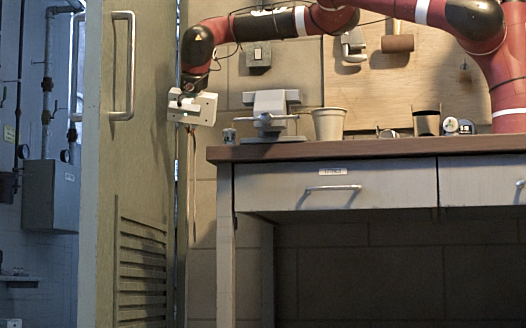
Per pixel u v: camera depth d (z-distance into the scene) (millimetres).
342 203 2092
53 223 4890
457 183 2043
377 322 2635
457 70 2679
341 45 2767
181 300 2766
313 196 2109
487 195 2024
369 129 2710
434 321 2600
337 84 2751
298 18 2479
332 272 2686
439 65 2692
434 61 2698
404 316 2621
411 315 2617
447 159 2056
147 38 2465
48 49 5124
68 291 5532
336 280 2680
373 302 2646
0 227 4697
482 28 2155
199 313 2754
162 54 2667
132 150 2265
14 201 4866
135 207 2285
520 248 2580
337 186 2062
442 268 2619
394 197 2068
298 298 2696
